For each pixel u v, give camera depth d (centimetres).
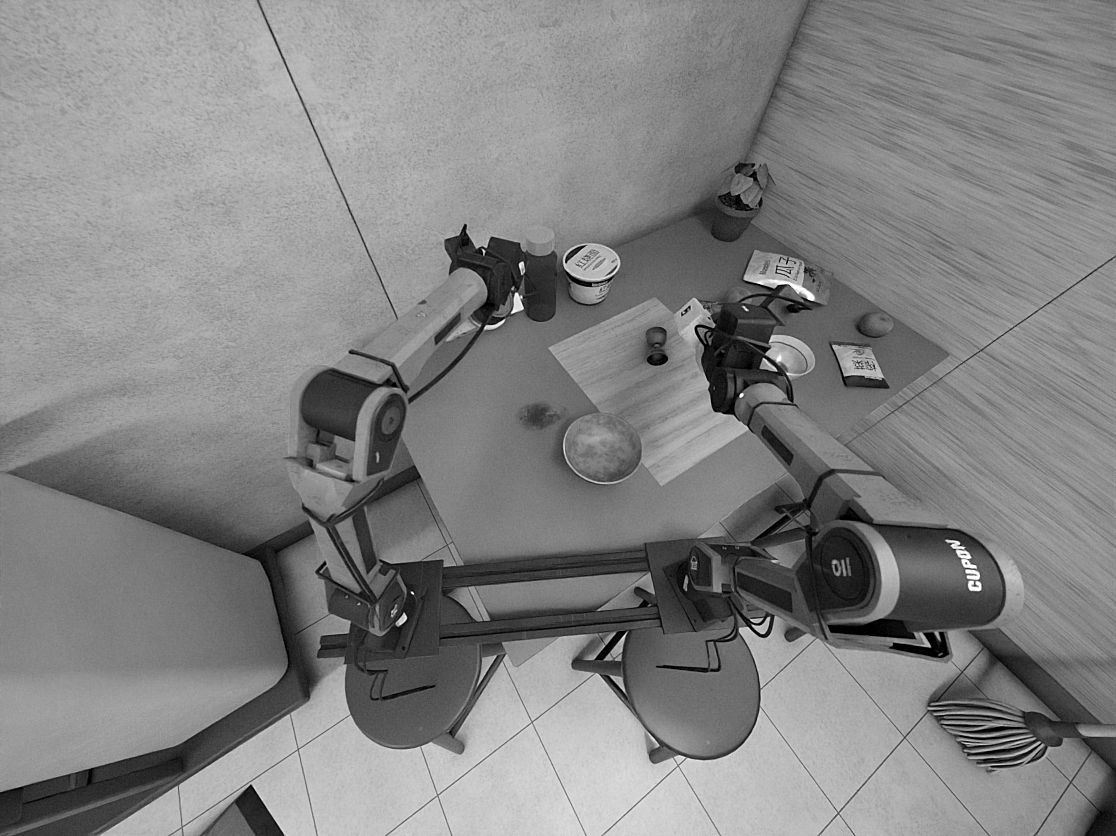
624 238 116.3
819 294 100.6
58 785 95.3
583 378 89.1
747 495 74.6
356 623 48.1
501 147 77.4
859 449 130.8
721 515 72.5
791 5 88.7
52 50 43.3
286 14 50.4
